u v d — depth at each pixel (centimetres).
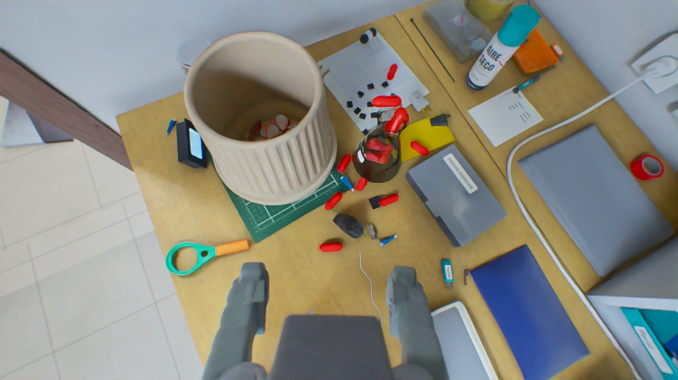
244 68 48.4
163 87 65.9
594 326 56.0
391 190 61.4
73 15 46.2
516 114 68.3
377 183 61.7
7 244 124.7
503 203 62.0
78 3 45.1
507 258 57.9
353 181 61.5
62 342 115.7
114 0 46.9
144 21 51.8
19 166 134.3
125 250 126.6
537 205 62.3
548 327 53.0
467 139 65.8
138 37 53.7
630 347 53.3
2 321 116.6
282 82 53.6
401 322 15.8
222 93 49.7
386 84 68.0
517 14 52.3
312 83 47.3
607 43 68.2
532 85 70.9
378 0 72.7
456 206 57.6
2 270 121.8
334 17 71.0
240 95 54.3
